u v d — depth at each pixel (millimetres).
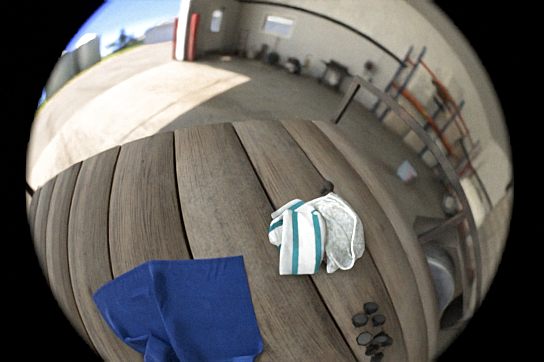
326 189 359
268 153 417
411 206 1528
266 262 244
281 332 166
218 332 144
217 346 125
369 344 136
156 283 154
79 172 178
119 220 190
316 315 196
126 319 85
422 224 486
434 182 3277
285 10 2679
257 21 3240
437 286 260
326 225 271
